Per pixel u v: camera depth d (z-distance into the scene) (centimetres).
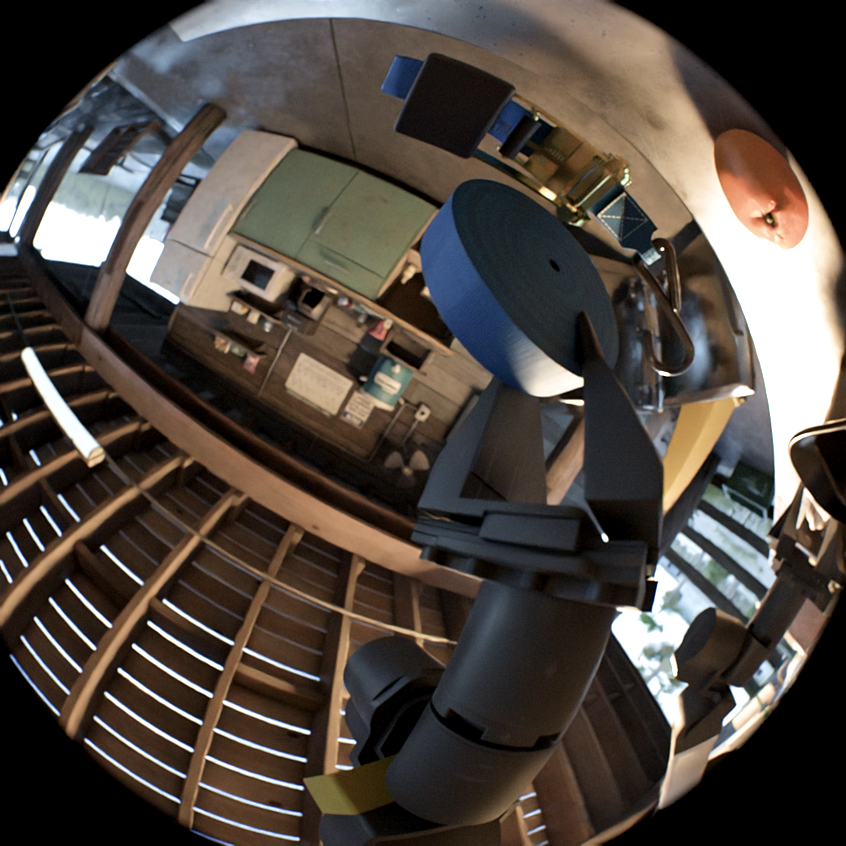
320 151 137.4
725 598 106.7
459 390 238.6
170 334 206.7
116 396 124.8
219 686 49.7
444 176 124.1
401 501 260.4
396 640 13.8
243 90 68.1
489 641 7.1
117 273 113.8
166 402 128.9
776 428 12.8
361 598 153.7
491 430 10.1
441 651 140.0
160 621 62.3
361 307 172.6
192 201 126.6
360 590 159.8
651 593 7.9
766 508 94.0
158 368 148.0
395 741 7.4
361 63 50.3
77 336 108.0
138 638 51.7
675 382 76.2
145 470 124.7
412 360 230.3
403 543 158.2
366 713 8.5
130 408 145.1
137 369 145.9
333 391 231.7
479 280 7.9
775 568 6.9
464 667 7.0
